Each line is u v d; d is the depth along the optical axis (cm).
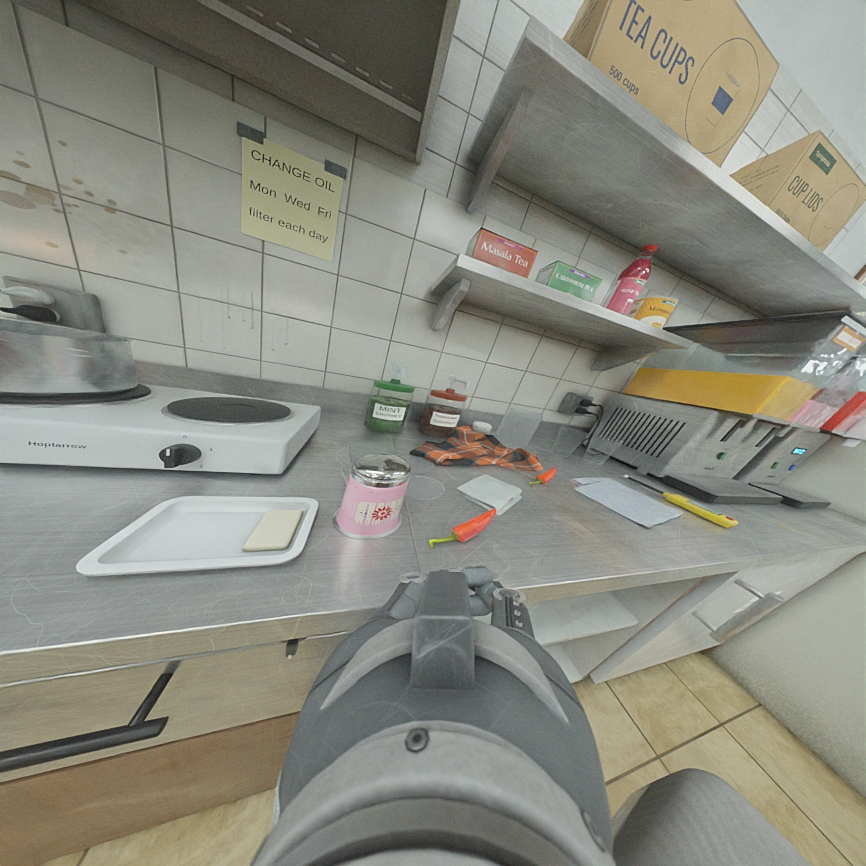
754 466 79.6
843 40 59.6
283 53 40.0
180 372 58.6
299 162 47.3
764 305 88.2
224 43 38.3
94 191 43.3
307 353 63.6
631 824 16.6
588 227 65.7
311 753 5.1
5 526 19.9
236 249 51.2
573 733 5.7
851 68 62.9
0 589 15.9
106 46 37.2
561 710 5.9
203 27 37.2
